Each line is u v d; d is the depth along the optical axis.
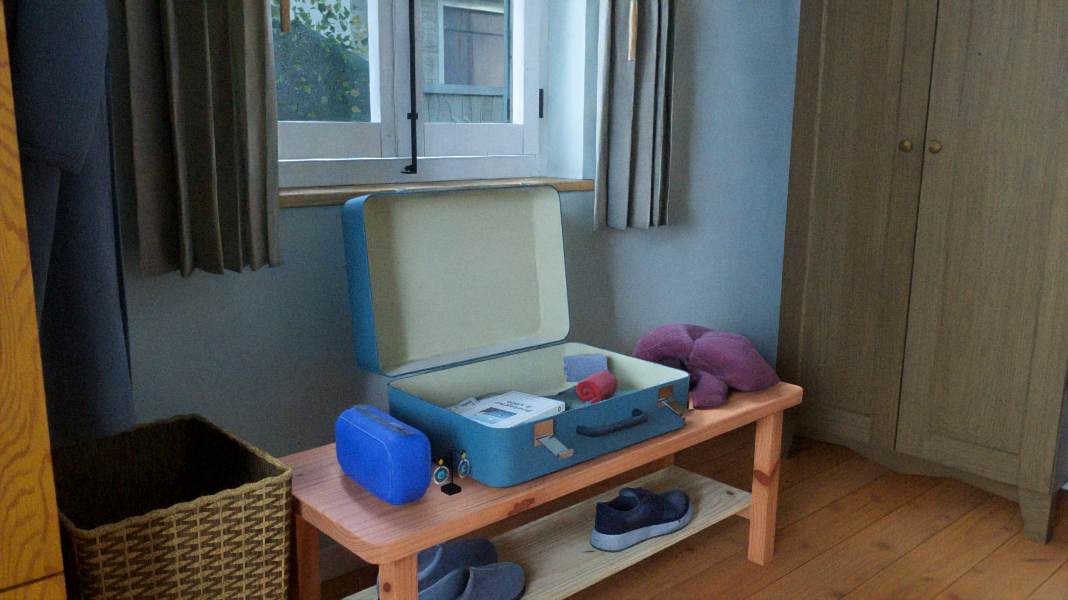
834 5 2.463
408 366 1.792
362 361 1.733
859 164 2.464
